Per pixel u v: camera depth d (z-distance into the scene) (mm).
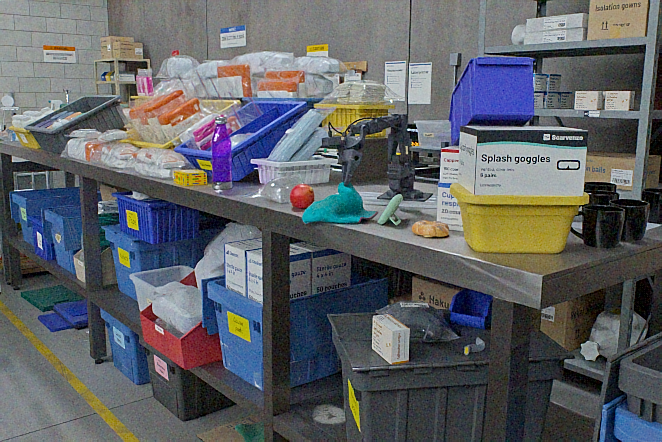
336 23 5441
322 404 2107
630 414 1242
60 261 3744
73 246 3516
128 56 8115
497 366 1317
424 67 4735
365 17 5162
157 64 8179
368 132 1796
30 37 8662
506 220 1342
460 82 1534
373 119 1811
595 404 2976
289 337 2021
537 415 1625
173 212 2910
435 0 4591
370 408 1544
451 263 1374
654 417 1214
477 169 1304
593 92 2977
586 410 2918
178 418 2801
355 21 5257
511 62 1400
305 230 1769
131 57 8141
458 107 1579
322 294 2181
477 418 1594
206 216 3751
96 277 3291
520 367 1321
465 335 1713
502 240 1358
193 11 7312
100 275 3303
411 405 1559
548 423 1997
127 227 3061
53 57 8877
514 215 1336
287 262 1973
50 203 4168
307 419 2008
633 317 3166
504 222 1344
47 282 4828
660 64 3321
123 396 3014
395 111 5018
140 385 3129
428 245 1441
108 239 3215
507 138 1291
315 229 1733
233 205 2055
